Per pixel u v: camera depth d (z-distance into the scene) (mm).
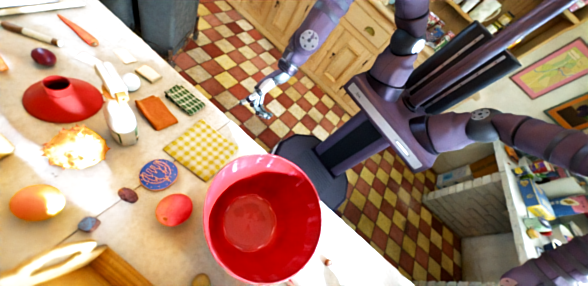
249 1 2257
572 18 1358
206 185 586
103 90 407
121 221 467
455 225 2228
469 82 831
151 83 654
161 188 526
